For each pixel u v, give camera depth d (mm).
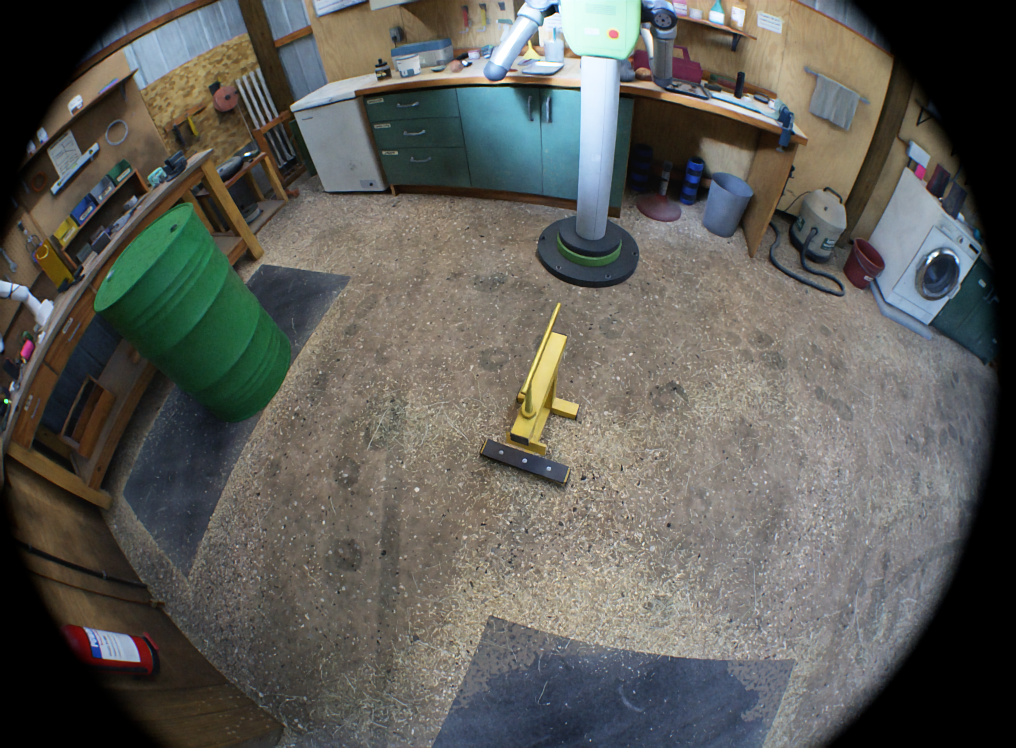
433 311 1727
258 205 2665
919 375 1154
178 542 1154
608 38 885
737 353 1430
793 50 972
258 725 638
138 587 935
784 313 1520
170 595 1001
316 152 2199
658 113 1760
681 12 1076
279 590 1065
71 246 1093
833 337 1401
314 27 1731
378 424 1430
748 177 1796
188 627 925
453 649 945
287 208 2581
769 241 1833
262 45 1867
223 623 964
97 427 1235
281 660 900
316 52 2089
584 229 1662
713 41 1208
